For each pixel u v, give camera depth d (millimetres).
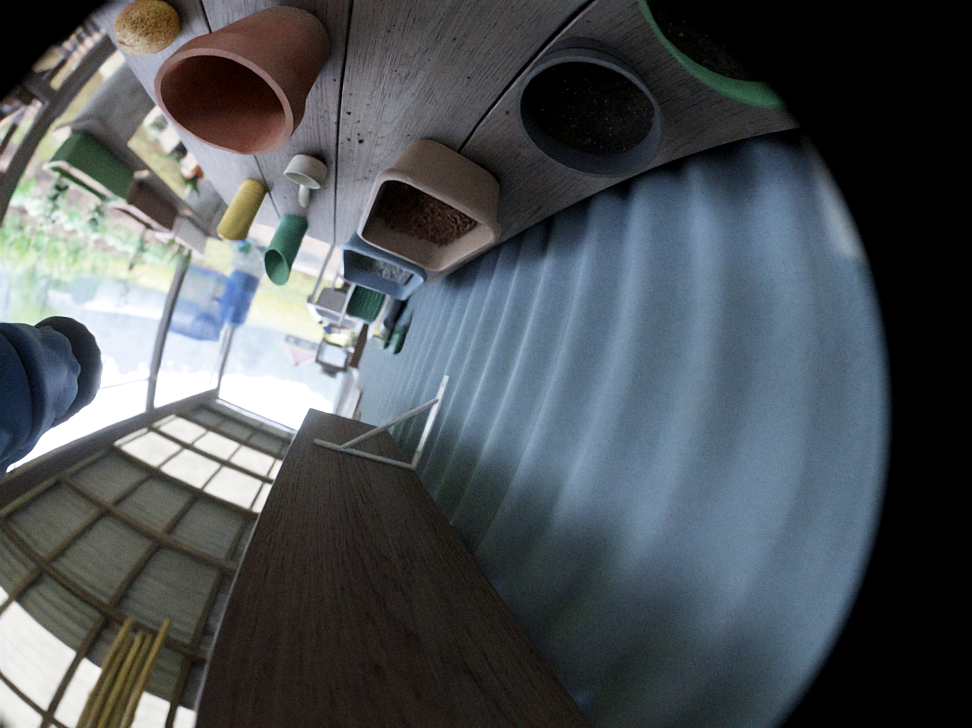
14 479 473
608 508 145
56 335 88
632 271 150
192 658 663
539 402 251
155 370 1867
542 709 78
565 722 67
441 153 192
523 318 306
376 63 105
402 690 88
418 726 69
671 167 97
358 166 269
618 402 150
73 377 110
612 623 101
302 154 255
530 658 117
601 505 149
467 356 399
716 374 83
